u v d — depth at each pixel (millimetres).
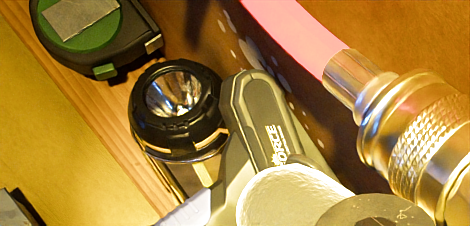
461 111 157
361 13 204
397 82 164
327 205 135
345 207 134
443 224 162
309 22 192
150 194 563
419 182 157
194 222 331
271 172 143
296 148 337
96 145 612
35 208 594
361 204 134
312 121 329
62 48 494
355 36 219
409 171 157
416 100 161
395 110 161
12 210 546
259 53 328
